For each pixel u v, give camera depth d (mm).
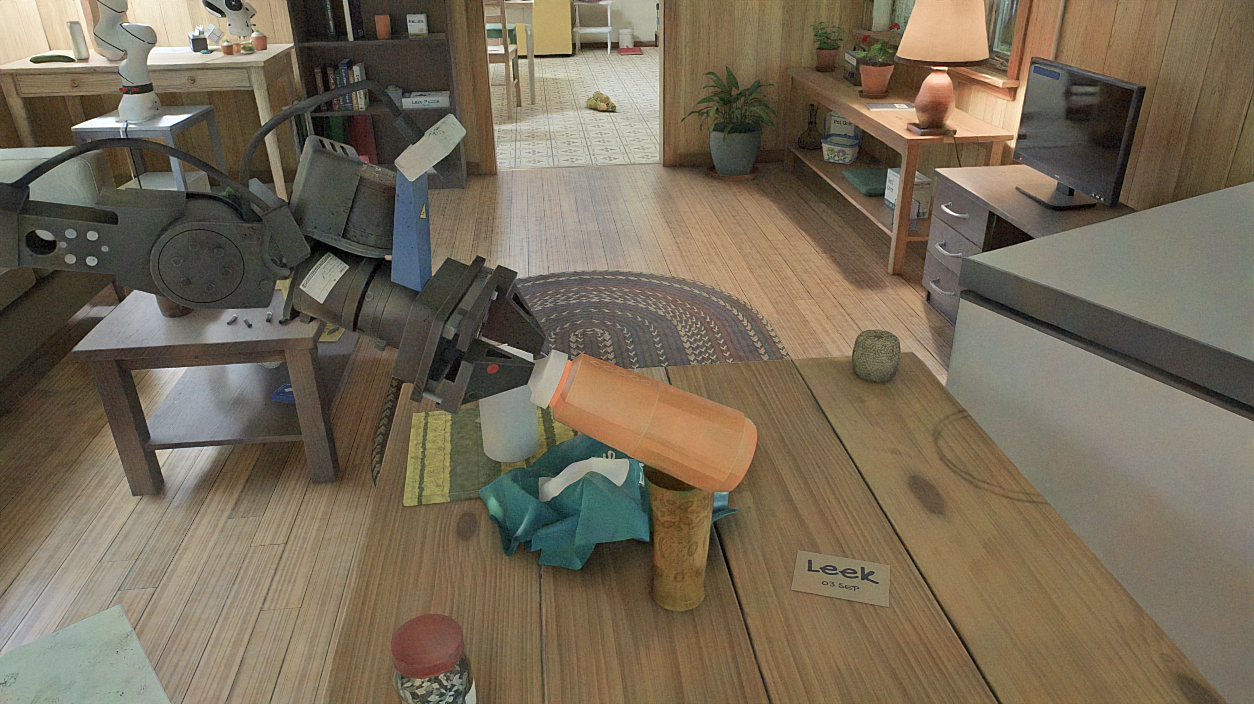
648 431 607
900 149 3399
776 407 1144
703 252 3811
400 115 529
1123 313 1108
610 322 3154
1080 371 1180
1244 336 1048
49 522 2154
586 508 842
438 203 4517
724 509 942
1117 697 716
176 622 1841
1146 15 2627
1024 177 2981
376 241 584
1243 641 1071
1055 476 1255
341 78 4449
